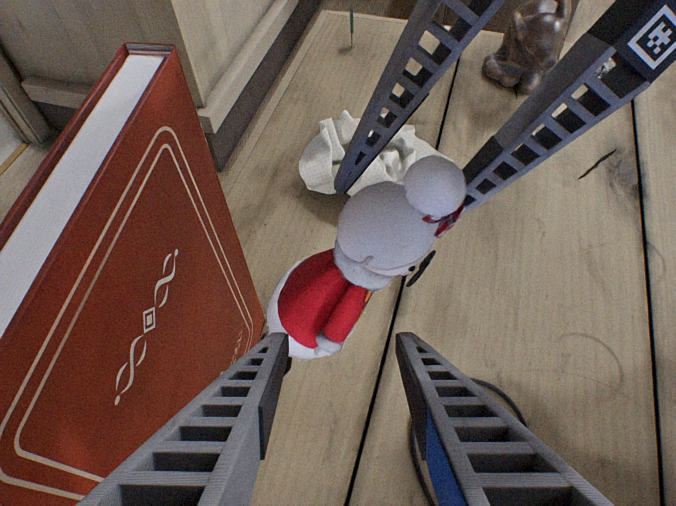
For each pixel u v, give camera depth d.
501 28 1.829
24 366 0.158
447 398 0.105
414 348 0.139
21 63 1.784
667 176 0.574
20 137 1.991
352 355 0.461
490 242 0.529
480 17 0.155
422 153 0.602
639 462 0.396
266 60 2.048
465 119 0.644
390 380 0.445
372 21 0.789
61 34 1.604
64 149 0.204
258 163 0.612
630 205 0.551
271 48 2.071
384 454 0.408
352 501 0.389
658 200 0.553
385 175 0.538
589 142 0.611
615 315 0.473
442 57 0.166
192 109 0.266
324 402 0.436
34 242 0.177
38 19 1.579
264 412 0.106
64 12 1.522
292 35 2.274
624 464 0.396
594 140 0.613
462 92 0.676
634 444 0.404
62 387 0.179
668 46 0.159
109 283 0.203
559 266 0.508
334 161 0.596
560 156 0.599
